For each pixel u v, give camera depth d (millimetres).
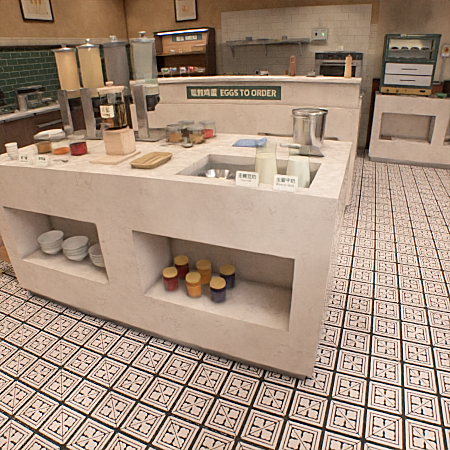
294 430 1244
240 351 1485
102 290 1688
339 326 1742
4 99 3826
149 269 1591
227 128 3085
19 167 1539
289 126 2857
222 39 5089
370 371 1468
